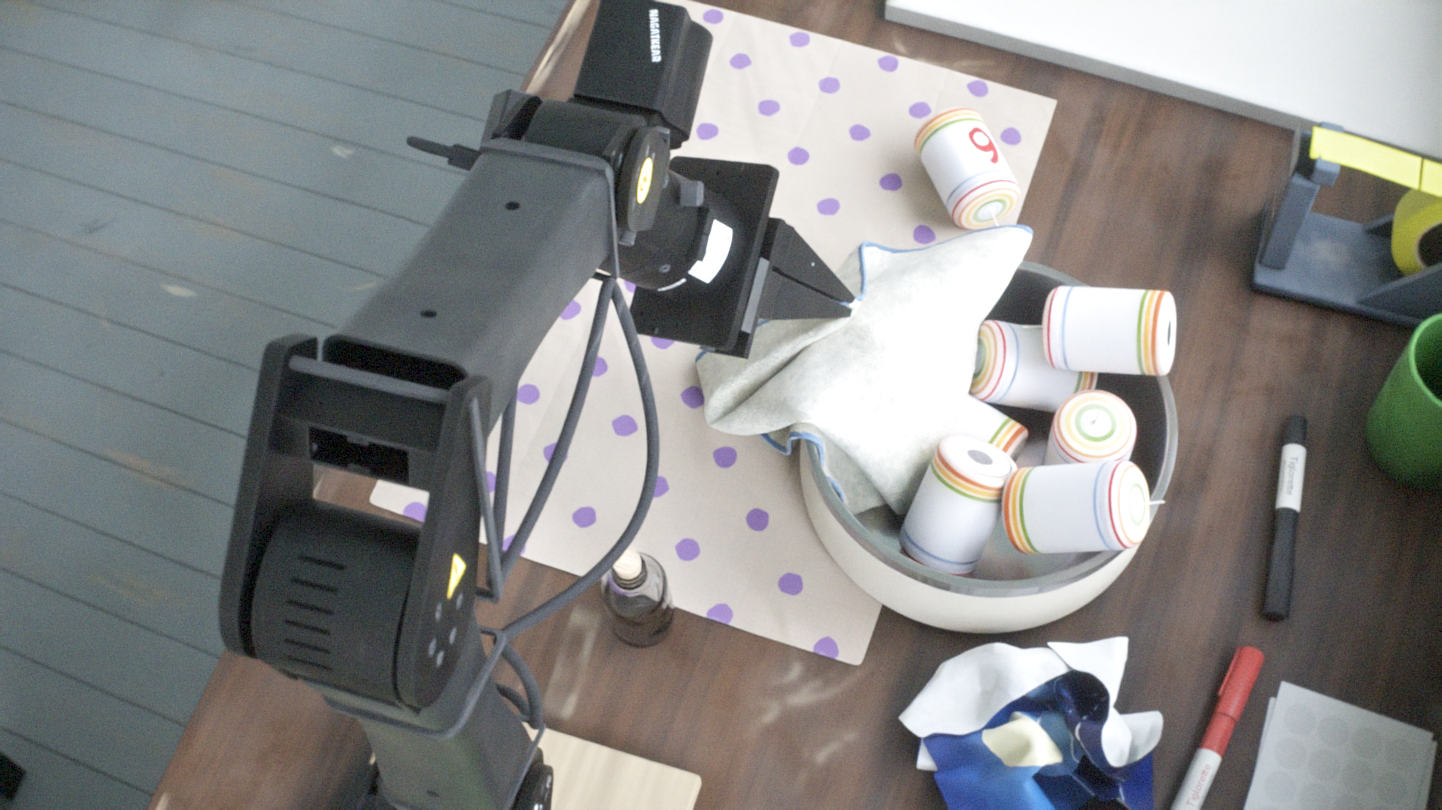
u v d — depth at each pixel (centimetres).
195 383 200.2
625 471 110.9
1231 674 102.4
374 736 76.8
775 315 96.7
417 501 110.1
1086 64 124.9
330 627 61.4
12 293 207.0
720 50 127.0
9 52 225.9
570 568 107.7
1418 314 113.2
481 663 72.4
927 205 120.1
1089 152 122.2
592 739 102.6
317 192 212.8
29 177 215.5
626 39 85.9
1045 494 97.7
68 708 181.2
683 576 107.4
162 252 209.2
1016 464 109.4
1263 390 112.8
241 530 61.8
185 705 181.3
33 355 202.6
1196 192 120.5
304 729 103.1
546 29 224.4
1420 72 123.3
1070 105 124.2
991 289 106.6
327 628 61.4
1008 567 106.1
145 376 200.8
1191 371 113.6
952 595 99.5
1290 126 122.7
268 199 212.5
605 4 86.3
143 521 191.8
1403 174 106.0
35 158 216.9
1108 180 121.0
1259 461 110.4
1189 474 110.1
